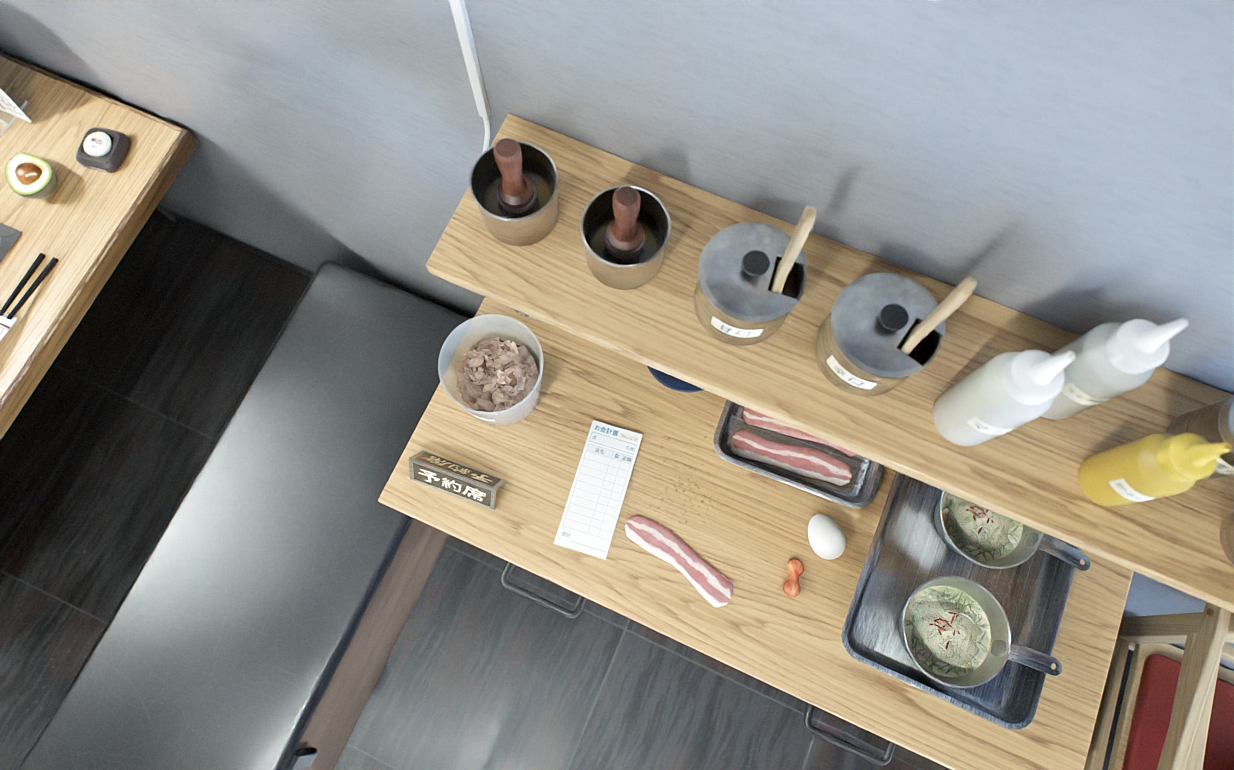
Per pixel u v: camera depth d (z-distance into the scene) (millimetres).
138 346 2044
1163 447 693
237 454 1534
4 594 1877
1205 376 821
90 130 1391
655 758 1777
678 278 864
